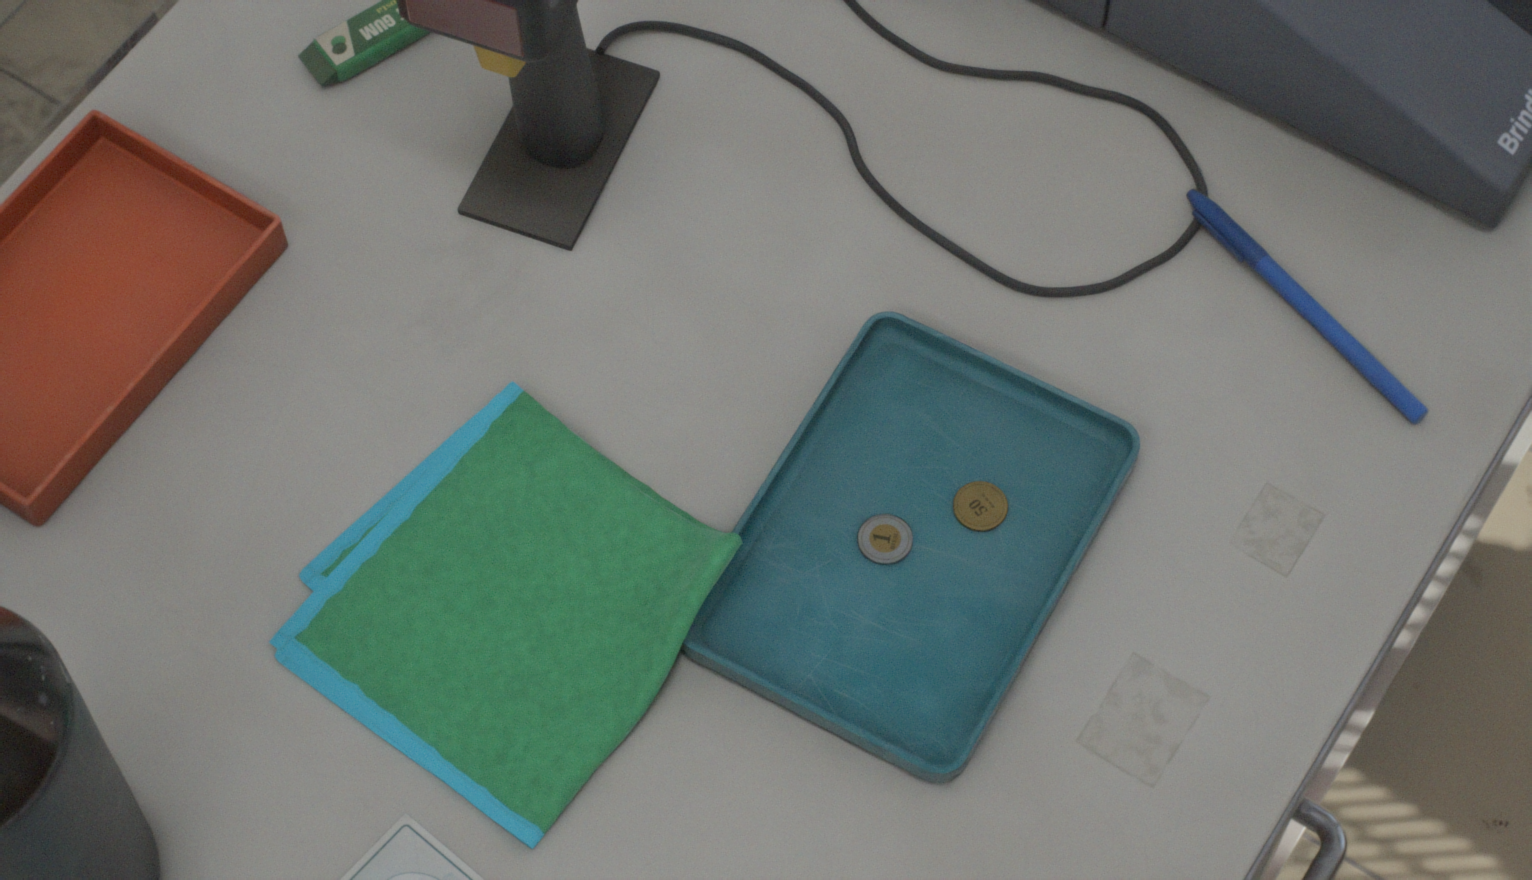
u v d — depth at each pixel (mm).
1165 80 1210
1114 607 1081
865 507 1099
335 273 1161
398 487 1107
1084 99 1205
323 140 1196
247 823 1037
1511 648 2076
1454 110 1141
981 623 1073
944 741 1048
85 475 1110
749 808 1039
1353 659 1069
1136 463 1113
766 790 1043
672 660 1054
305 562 1092
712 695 1062
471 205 1173
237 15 1231
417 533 1093
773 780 1045
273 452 1117
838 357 1139
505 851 1031
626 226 1172
